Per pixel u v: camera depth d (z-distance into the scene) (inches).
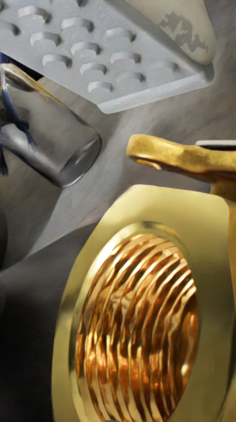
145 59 2.45
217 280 2.85
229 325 2.68
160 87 2.67
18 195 14.73
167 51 2.37
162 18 2.31
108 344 4.00
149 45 2.34
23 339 6.63
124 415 3.67
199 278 2.98
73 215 11.30
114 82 2.67
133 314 4.15
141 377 3.98
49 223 12.00
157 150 4.60
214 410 2.58
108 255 3.96
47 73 2.63
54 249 8.21
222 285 2.81
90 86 2.70
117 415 3.61
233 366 2.58
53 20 2.21
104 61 2.49
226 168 4.17
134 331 4.17
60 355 4.01
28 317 6.83
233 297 2.71
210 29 2.57
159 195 3.58
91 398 3.64
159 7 2.29
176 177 9.11
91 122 13.81
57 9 2.09
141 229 3.69
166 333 4.25
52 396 3.92
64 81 2.69
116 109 2.89
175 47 2.39
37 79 15.69
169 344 4.21
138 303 4.15
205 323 2.82
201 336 2.82
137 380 3.98
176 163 4.57
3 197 15.63
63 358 3.96
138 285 4.09
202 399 2.67
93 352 3.95
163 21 2.31
